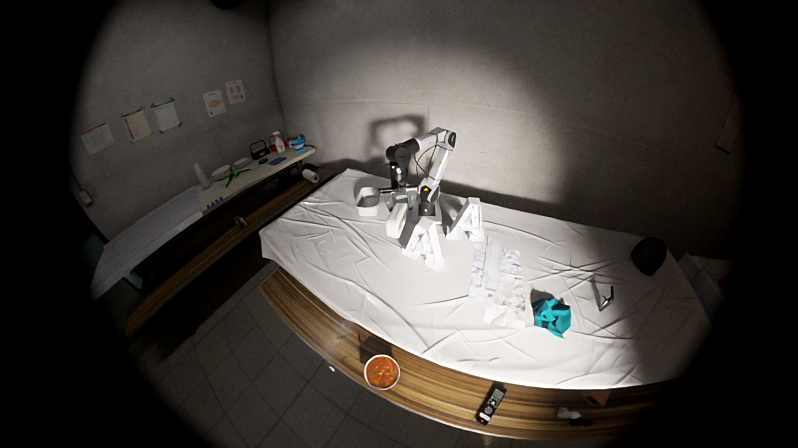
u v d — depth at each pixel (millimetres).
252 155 1521
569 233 658
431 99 1101
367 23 993
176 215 652
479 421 219
